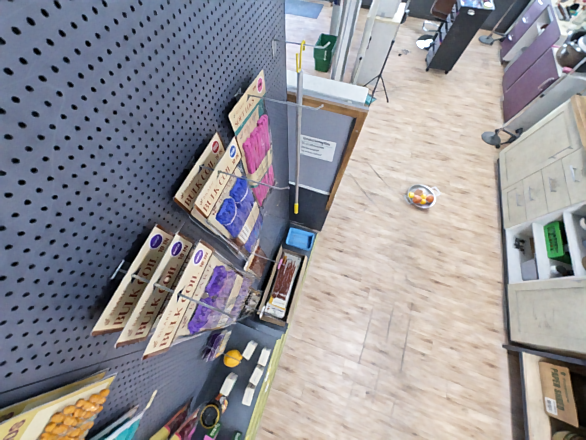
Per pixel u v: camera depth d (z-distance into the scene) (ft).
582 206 5.325
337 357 5.950
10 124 0.592
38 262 0.753
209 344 2.747
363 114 2.783
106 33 0.737
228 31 1.328
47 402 0.924
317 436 5.271
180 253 1.203
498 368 5.860
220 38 1.280
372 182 8.328
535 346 5.509
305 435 5.278
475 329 6.248
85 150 0.785
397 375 5.786
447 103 10.175
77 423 0.986
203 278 1.340
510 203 7.283
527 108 7.817
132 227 1.092
